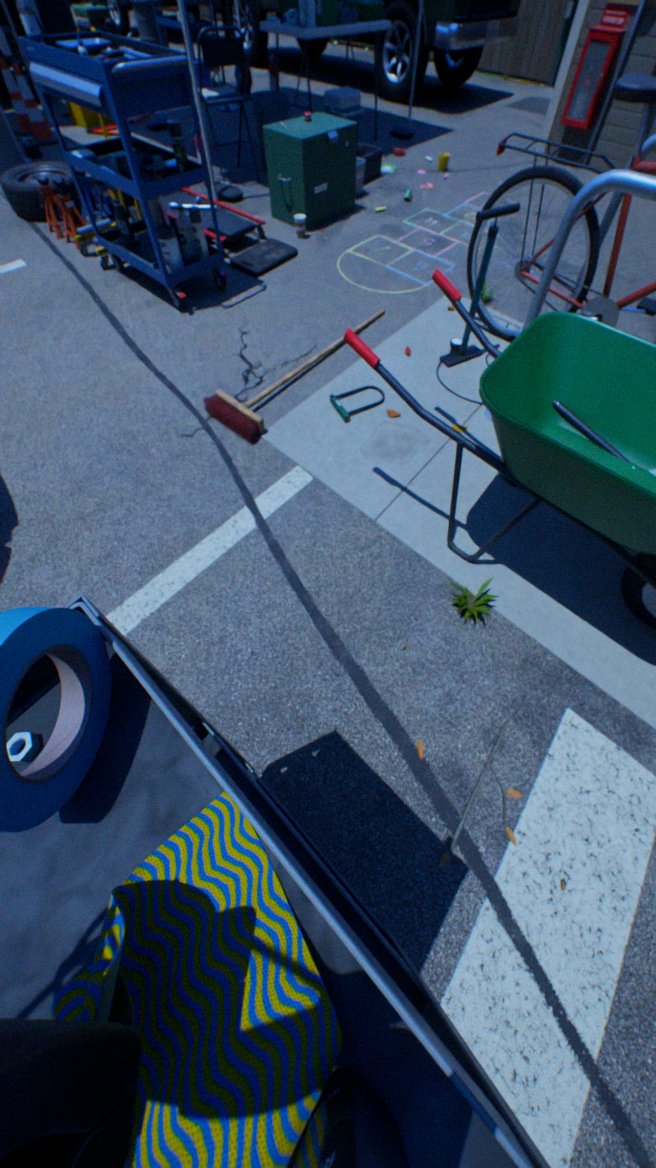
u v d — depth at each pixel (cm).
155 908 25.4
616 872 94.9
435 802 101.4
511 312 238.3
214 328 217.9
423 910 90.1
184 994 22.8
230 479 158.6
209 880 26.2
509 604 132.2
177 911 25.2
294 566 137.8
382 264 267.6
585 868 95.2
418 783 103.6
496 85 621.9
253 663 119.1
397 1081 22.2
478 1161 20.9
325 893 53.6
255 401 178.5
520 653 123.6
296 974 23.3
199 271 223.0
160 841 27.7
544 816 100.6
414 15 466.1
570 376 124.4
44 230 278.8
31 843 27.4
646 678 120.2
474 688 117.3
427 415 115.1
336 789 102.3
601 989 84.2
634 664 122.4
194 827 27.9
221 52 283.6
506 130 472.6
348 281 252.8
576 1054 79.1
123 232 233.7
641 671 121.3
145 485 155.4
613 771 106.6
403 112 504.4
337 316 229.1
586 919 90.2
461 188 355.7
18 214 285.3
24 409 177.0
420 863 94.6
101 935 21.0
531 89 613.8
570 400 126.7
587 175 388.5
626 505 88.7
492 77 658.2
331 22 333.0
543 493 107.0
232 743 107.2
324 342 214.1
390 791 102.4
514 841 96.8
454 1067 19.8
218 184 319.0
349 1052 22.8
